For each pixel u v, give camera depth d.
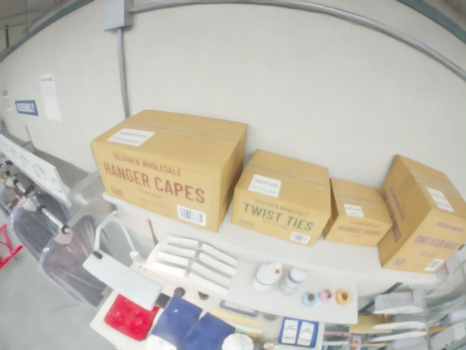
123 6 0.403
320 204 0.369
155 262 0.802
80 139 0.857
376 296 0.684
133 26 0.474
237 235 0.438
